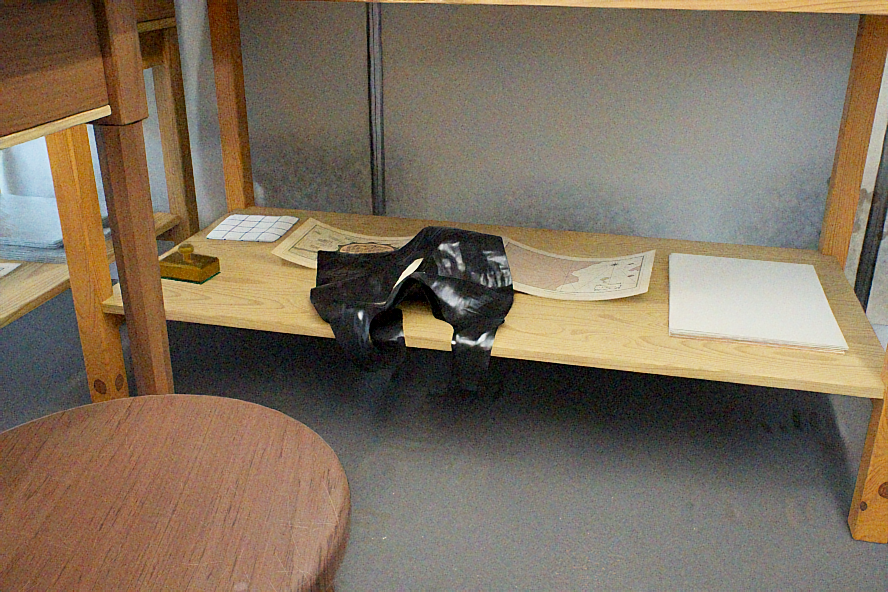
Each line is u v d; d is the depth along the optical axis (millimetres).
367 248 1591
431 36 1684
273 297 1377
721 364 1172
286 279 1449
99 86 695
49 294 1478
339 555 515
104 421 629
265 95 1811
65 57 652
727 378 1159
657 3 1005
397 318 1297
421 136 1766
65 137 1243
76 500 545
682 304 1326
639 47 1603
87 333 1370
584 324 1289
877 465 1146
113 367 1401
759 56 1562
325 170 1844
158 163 1932
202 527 520
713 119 1622
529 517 1240
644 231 1734
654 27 1584
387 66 1727
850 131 1486
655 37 1590
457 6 1651
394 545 1181
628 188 1708
